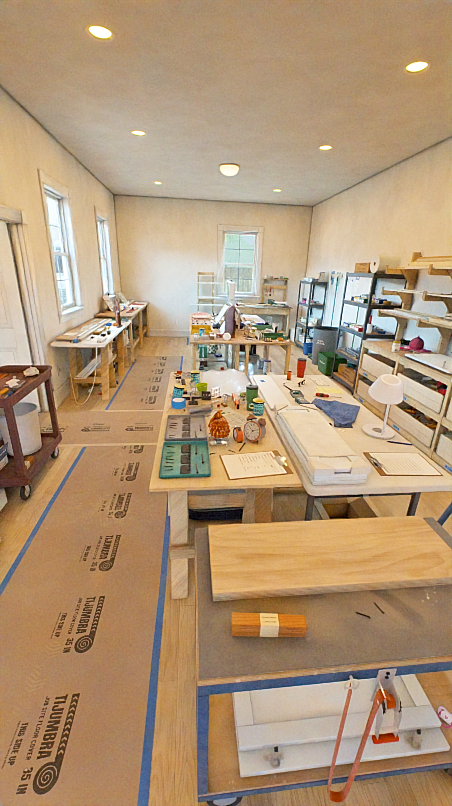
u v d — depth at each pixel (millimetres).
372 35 2272
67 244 4991
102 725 1359
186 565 1881
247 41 2377
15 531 2320
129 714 1395
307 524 1329
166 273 8390
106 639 1671
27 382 2724
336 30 2238
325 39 2328
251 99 3183
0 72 2880
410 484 1645
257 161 4992
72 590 1915
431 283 4198
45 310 4033
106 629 1717
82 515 2489
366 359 4652
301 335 8265
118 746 1301
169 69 2748
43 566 2060
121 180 6398
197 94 3127
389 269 4382
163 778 1224
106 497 2691
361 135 3919
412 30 2213
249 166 5247
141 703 1431
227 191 6989
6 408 2320
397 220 4874
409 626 997
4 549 2172
